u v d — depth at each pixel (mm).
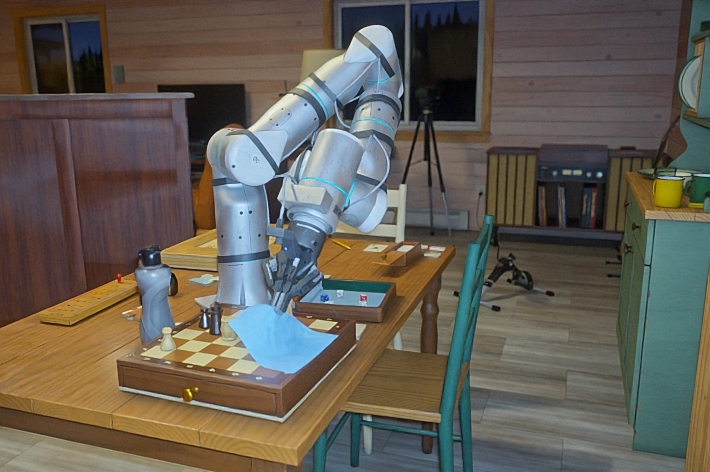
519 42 5256
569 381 2804
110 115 2449
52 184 2461
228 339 1203
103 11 6481
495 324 3483
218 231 1518
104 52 6585
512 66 5315
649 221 2088
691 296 2093
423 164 5749
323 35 5776
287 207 1215
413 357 1990
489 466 2185
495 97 5415
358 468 2182
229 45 6121
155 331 1290
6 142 2392
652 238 2096
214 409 1078
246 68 6118
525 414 2527
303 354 1139
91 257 2554
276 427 1019
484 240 1743
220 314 1237
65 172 2457
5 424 1248
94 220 2526
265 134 1404
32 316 1530
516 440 2343
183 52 6301
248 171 1399
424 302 2135
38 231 2487
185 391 1056
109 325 1466
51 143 2428
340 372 1213
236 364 1104
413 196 5845
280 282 1173
